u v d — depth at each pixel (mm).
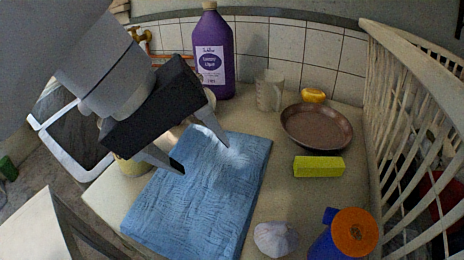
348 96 526
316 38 474
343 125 426
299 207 291
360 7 368
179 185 328
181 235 257
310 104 484
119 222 276
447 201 162
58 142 625
